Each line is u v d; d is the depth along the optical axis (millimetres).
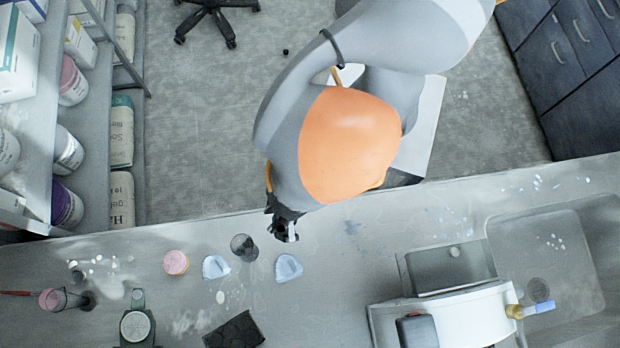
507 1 2143
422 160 1106
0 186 947
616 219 1073
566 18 1720
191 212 1860
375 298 919
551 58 1877
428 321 607
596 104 1635
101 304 871
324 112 377
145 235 933
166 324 868
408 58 392
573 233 1220
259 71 2153
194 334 865
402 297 887
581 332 949
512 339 903
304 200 456
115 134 1709
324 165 375
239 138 2008
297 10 2317
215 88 2099
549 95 1941
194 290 898
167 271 871
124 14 1947
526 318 1118
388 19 368
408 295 812
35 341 828
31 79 1028
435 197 1015
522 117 2166
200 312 882
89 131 1418
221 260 903
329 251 950
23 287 867
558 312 1129
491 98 2194
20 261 887
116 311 868
